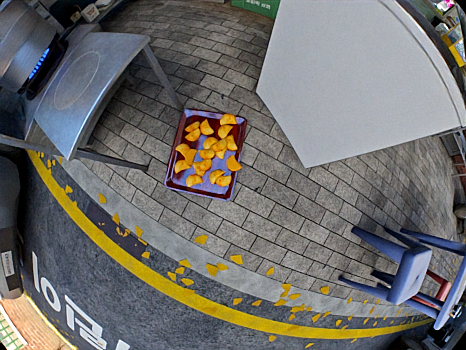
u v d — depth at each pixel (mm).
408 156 841
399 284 358
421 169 833
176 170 810
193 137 820
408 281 326
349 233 797
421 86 134
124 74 715
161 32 918
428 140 860
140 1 986
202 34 910
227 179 797
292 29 351
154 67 468
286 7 298
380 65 199
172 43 903
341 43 252
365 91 278
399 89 187
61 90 327
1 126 199
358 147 400
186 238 797
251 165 830
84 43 347
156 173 825
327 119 477
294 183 822
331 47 286
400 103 202
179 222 804
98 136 844
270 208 812
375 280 759
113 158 523
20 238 752
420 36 76
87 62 335
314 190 819
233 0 880
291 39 386
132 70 885
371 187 820
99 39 345
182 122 835
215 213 809
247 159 832
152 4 970
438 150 854
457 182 822
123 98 865
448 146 802
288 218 807
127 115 854
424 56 93
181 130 836
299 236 798
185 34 911
